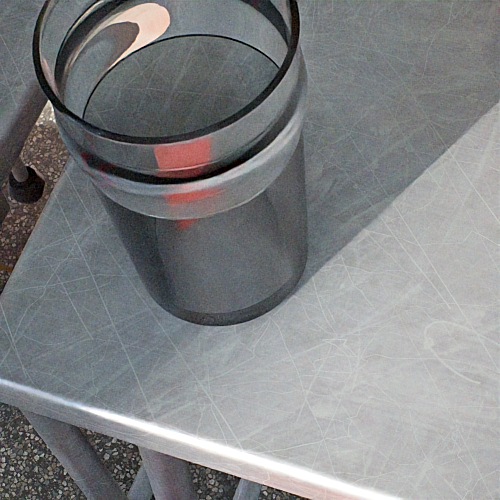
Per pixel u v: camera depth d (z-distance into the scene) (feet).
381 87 2.056
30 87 2.139
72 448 2.935
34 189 2.665
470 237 1.925
